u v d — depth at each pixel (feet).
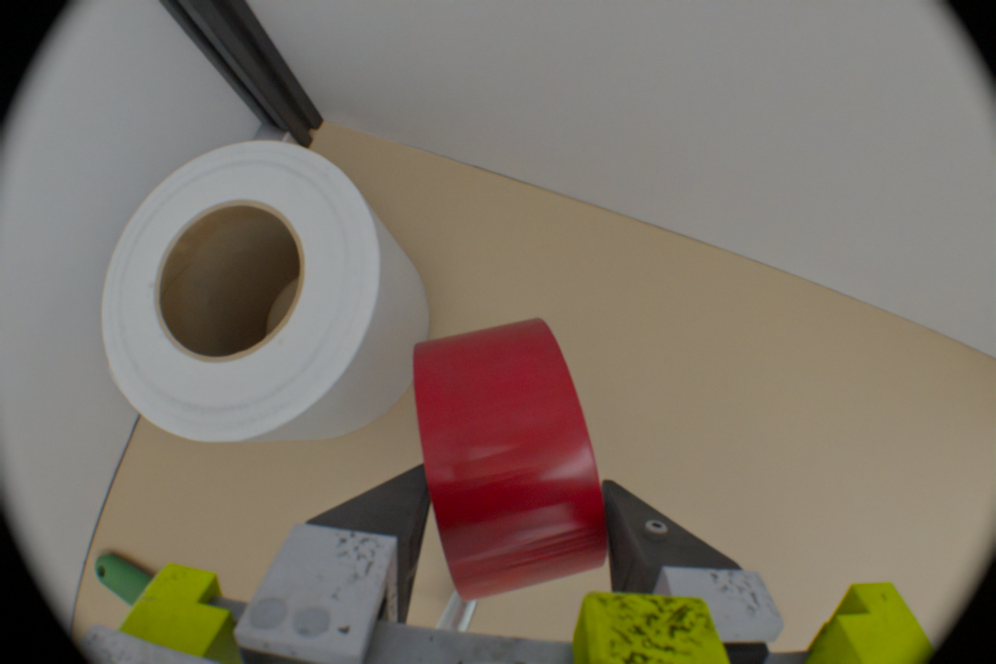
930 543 0.864
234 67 0.873
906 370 0.953
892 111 0.532
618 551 0.440
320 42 0.868
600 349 1.006
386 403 0.950
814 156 0.669
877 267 0.854
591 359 1.002
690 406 0.967
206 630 0.266
